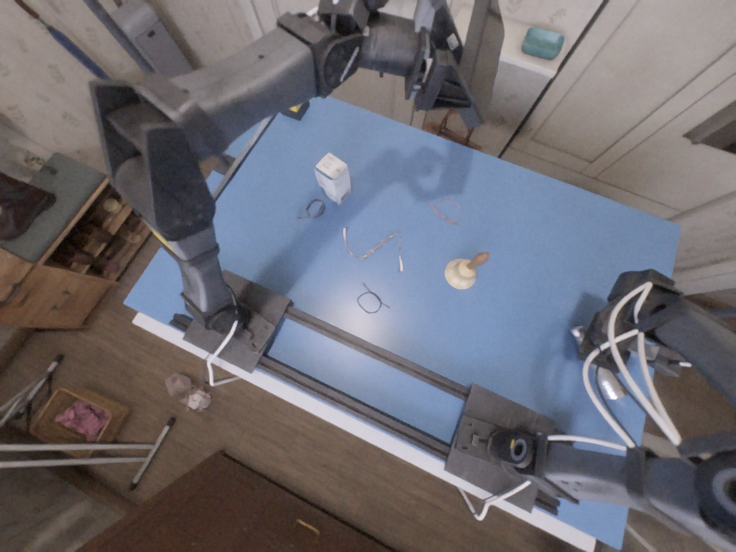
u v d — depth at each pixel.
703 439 0.232
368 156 0.737
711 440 0.227
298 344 0.616
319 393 0.563
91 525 1.154
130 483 1.339
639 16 0.712
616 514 0.535
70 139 1.335
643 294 0.401
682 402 1.424
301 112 0.753
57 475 1.287
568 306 0.636
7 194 1.077
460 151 0.740
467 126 0.448
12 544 0.980
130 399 1.433
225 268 0.660
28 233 1.181
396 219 0.691
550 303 0.638
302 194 0.709
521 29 0.796
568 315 0.631
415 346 0.614
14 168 1.205
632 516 1.155
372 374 0.600
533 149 1.194
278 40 0.275
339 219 0.692
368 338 0.619
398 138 0.751
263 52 0.269
